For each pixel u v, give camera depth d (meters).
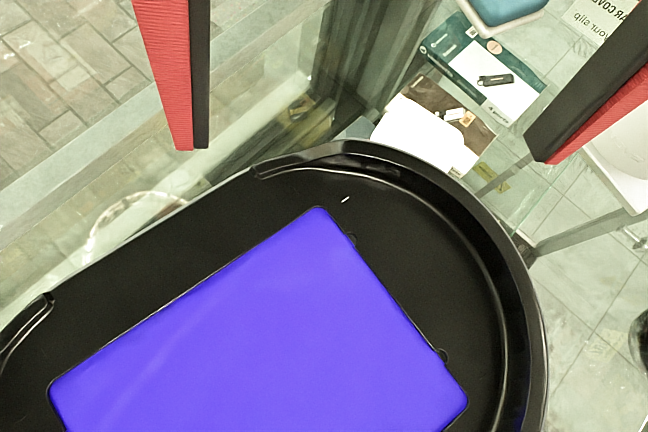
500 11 0.361
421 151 0.312
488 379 0.211
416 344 0.216
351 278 0.223
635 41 0.054
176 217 0.219
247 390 0.201
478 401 0.208
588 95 0.061
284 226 0.225
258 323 0.211
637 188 0.341
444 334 0.216
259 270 0.219
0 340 0.189
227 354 0.205
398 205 0.235
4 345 0.188
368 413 0.204
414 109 0.339
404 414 0.205
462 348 0.215
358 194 0.235
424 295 0.221
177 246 0.215
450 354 0.213
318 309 0.216
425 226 0.233
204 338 0.206
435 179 0.222
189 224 0.219
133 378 0.197
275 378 0.204
